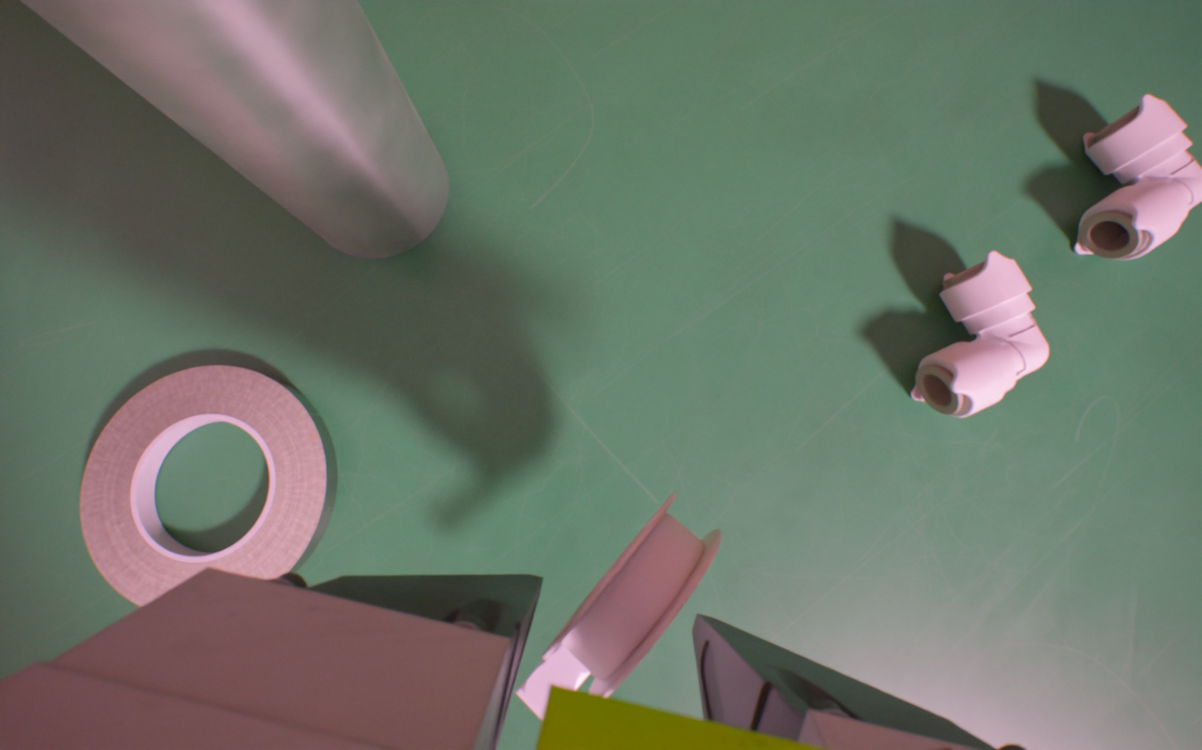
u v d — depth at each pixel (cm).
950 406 17.9
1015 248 20.3
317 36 11.7
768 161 21.0
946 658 18.0
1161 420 19.2
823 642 18.1
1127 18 21.8
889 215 20.6
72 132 21.5
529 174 21.0
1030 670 17.9
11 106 21.8
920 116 21.2
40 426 19.6
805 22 21.9
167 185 21.1
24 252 20.7
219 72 10.9
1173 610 18.2
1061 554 18.5
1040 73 21.4
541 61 21.8
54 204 21.0
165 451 19.2
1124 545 18.5
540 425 19.4
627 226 20.6
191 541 18.9
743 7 22.1
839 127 21.2
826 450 19.2
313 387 19.7
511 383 19.7
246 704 5.0
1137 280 20.0
